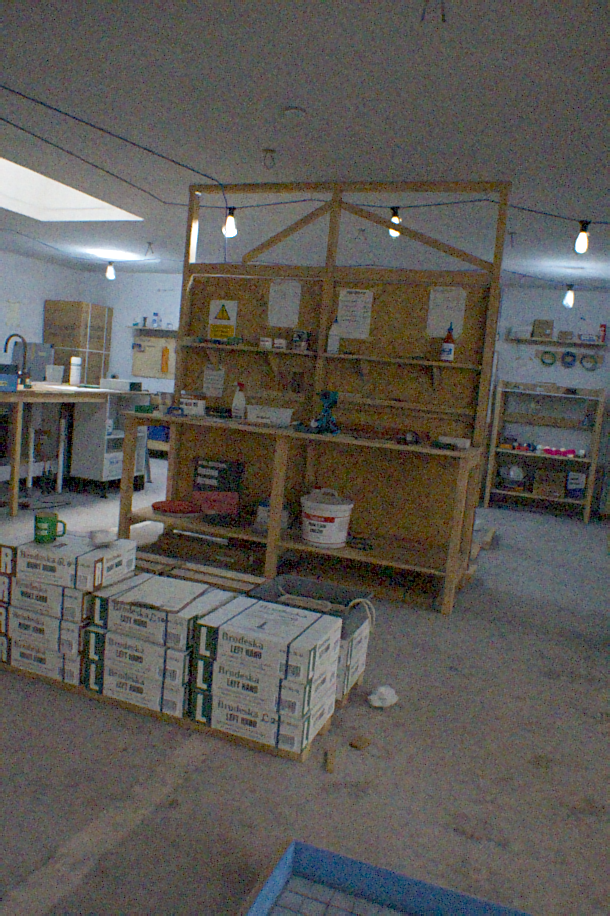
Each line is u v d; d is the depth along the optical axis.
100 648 2.171
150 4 2.207
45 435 5.725
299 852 1.446
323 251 6.314
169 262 7.813
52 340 8.663
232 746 2.043
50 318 8.656
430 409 3.933
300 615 2.190
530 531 5.915
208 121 3.255
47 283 8.698
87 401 5.284
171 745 2.014
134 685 2.146
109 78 2.836
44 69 2.786
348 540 3.938
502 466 7.434
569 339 6.968
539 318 7.209
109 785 1.784
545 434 7.256
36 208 5.916
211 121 3.252
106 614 2.184
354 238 5.620
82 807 1.679
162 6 2.215
